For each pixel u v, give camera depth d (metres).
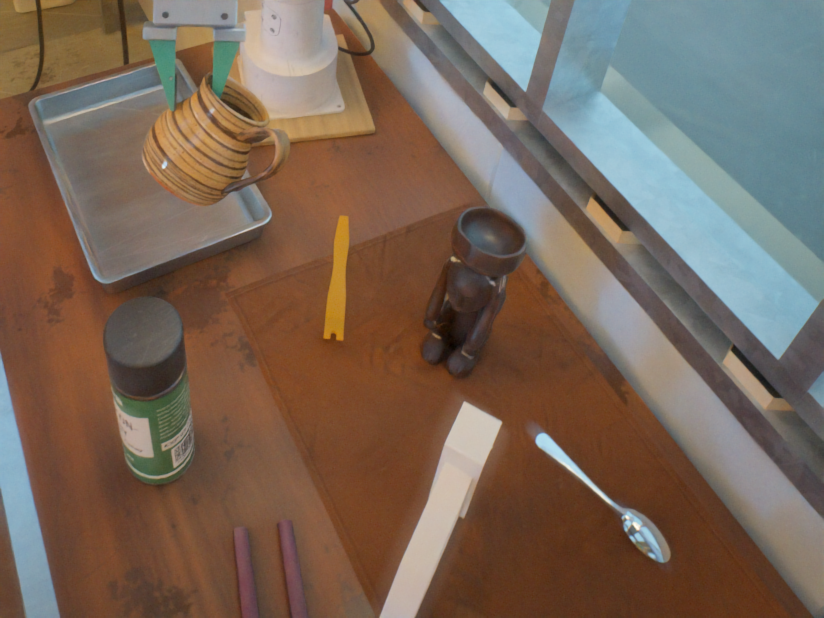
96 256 1.006
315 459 0.839
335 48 1.164
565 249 0.985
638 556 0.778
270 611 0.743
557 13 0.910
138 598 0.749
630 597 0.753
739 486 0.820
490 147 1.078
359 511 0.803
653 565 0.772
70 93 1.164
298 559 0.773
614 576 0.765
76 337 0.933
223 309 0.961
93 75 1.242
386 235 1.038
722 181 0.942
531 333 0.943
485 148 1.090
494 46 1.060
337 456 0.841
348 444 0.850
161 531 0.789
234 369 0.908
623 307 0.914
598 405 0.883
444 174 1.112
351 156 1.133
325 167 1.118
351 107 1.186
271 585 0.758
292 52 1.125
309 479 0.825
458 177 1.108
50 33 2.724
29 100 1.203
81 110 1.183
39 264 1.002
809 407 0.734
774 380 0.761
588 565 0.772
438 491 0.748
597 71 0.977
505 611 0.744
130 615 0.739
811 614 0.746
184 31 2.364
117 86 1.192
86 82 1.173
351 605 0.747
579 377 0.905
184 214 1.055
